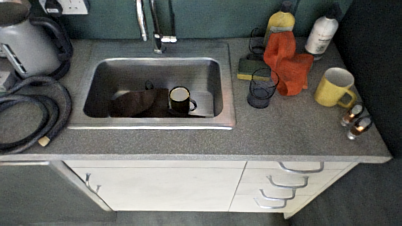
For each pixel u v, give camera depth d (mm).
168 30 994
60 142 757
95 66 937
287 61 846
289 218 1460
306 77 864
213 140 747
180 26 978
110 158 749
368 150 717
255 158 732
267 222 1465
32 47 798
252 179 975
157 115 1005
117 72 1011
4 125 797
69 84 891
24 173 854
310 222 1193
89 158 751
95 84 926
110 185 1058
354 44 867
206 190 1091
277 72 816
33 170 832
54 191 1006
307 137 745
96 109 925
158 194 1147
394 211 720
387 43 734
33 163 794
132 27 987
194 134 760
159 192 1124
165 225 1469
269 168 890
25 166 806
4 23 731
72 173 937
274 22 851
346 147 724
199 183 1023
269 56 870
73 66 943
